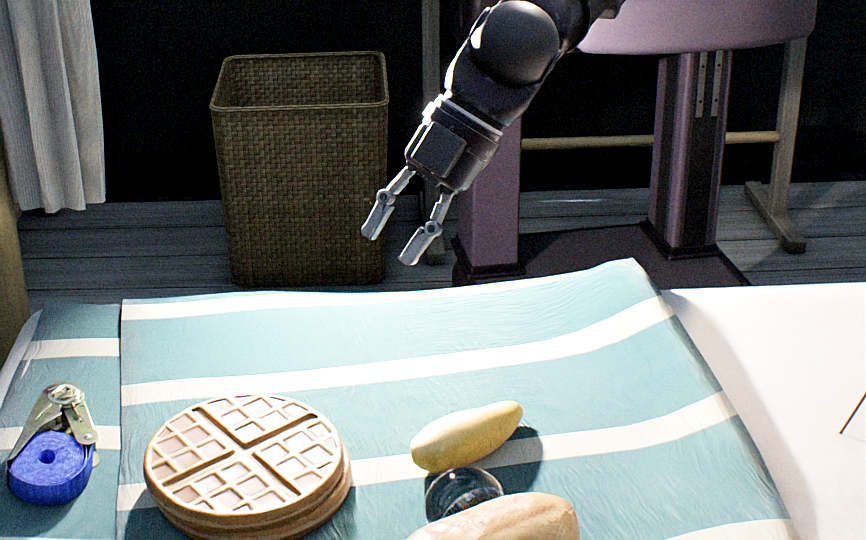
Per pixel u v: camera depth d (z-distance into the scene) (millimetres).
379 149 2336
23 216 2857
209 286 2495
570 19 992
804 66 2731
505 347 1205
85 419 1068
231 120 2319
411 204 2820
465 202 1941
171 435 1030
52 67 1276
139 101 2832
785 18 1530
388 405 1122
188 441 1021
